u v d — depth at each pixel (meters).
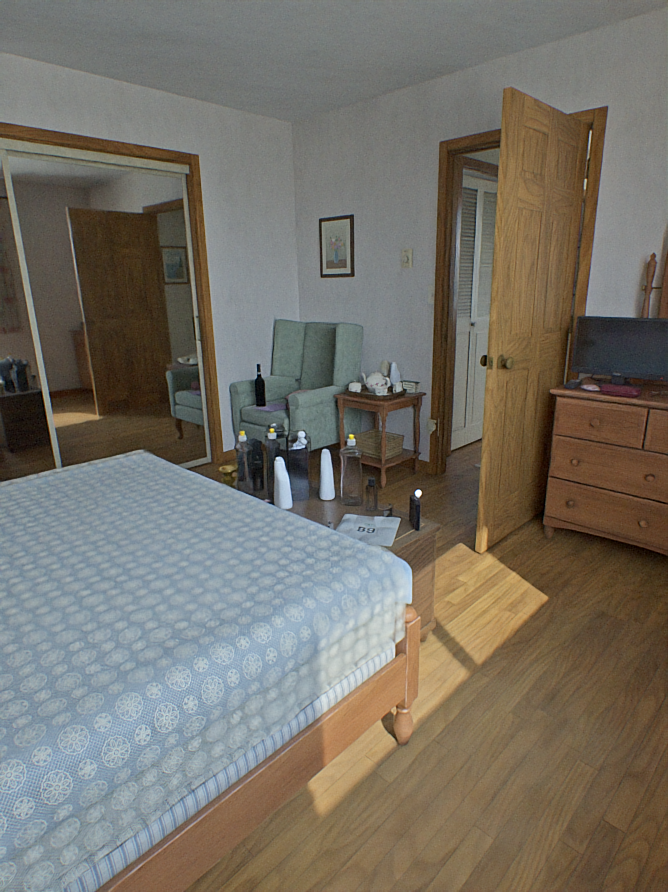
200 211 3.603
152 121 3.280
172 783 0.980
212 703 0.972
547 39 2.661
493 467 2.602
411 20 2.445
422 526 1.912
